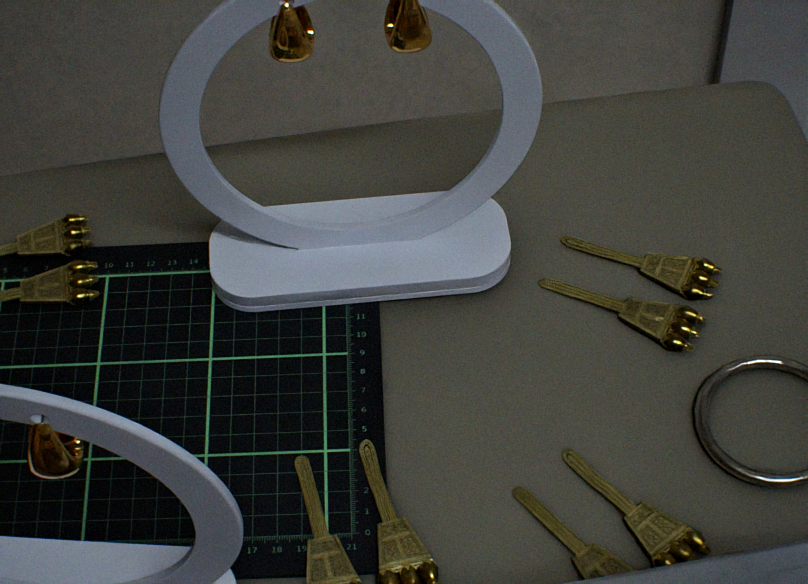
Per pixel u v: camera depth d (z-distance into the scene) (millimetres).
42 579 574
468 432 632
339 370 649
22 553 580
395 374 651
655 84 897
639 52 874
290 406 638
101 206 715
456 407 640
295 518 604
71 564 578
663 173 723
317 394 642
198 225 706
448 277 666
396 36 573
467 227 684
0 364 653
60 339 662
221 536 508
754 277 682
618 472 618
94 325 666
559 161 729
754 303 673
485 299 676
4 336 663
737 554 289
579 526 603
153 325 666
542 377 649
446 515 607
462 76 866
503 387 646
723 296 675
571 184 719
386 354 658
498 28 585
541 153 732
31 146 850
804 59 883
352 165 729
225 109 855
